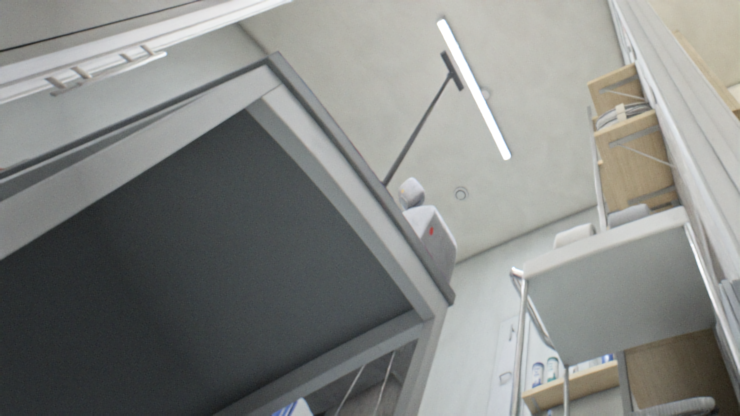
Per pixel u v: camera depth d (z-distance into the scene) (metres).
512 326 2.801
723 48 2.704
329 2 2.510
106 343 0.834
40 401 0.877
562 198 3.336
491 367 2.724
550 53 2.703
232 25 2.528
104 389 0.885
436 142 3.034
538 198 3.331
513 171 3.190
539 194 3.311
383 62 2.709
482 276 3.370
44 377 0.853
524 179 3.232
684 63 0.893
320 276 0.813
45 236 0.720
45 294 0.771
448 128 2.978
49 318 0.794
